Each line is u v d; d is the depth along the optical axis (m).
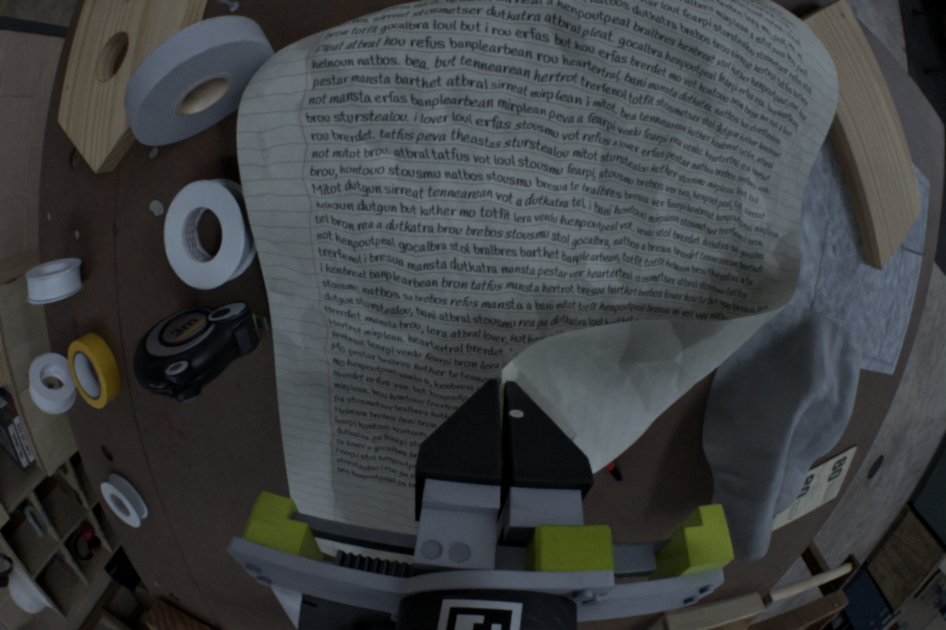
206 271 0.192
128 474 0.289
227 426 0.248
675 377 0.168
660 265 0.187
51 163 0.186
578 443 0.201
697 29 0.099
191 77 0.119
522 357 0.190
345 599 0.110
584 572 0.090
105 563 1.220
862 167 0.125
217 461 0.262
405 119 0.141
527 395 0.163
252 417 0.243
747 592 0.299
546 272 0.181
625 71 0.122
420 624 0.085
